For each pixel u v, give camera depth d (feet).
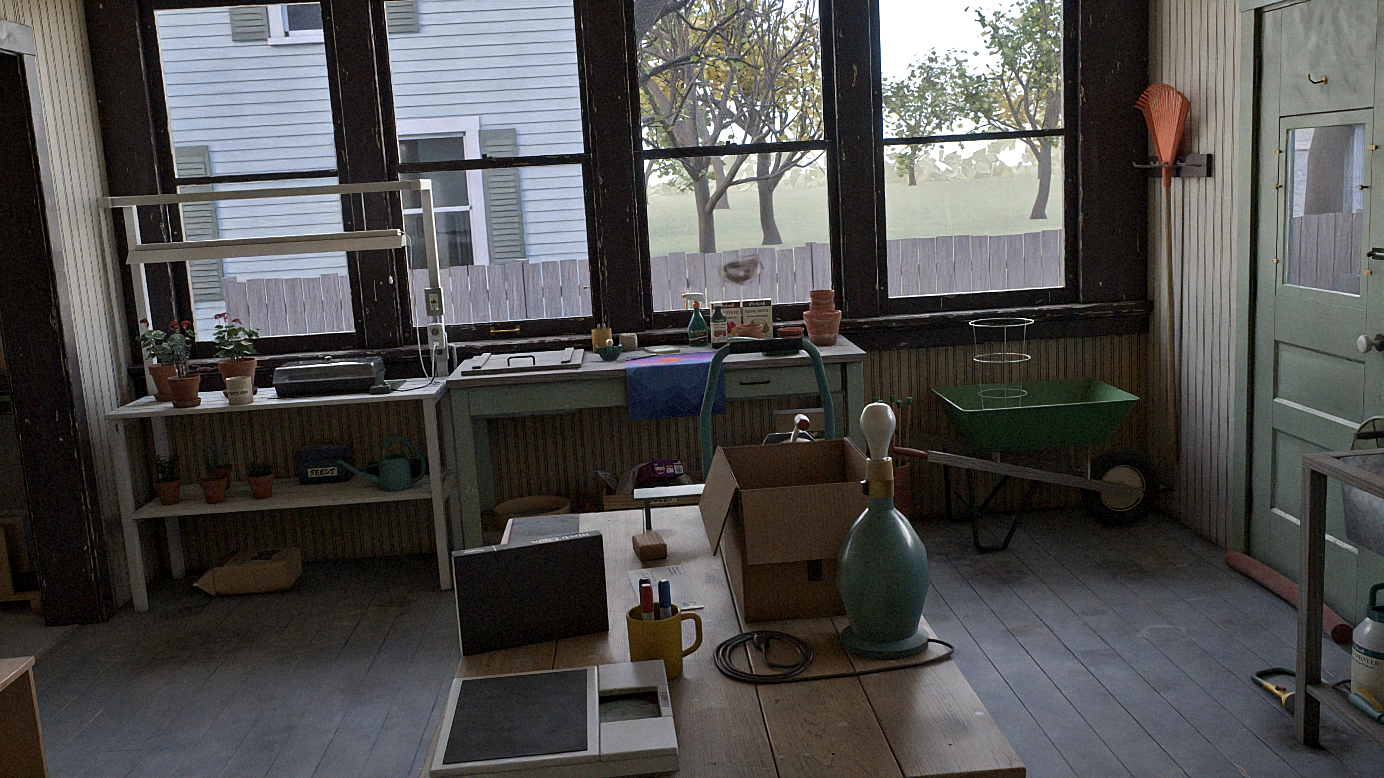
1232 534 15.398
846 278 17.307
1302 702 10.483
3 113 14.319
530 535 8.411
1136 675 12.113
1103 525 17.058
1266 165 14.132
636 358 15.949
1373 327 12.287
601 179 16.863
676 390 15.355
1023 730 11.086
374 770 11.034
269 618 15.215
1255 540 14.968
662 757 4.834
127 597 16.221
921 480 17.874
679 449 17.567
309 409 17.154
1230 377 15.305
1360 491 9.735
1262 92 14.114
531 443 17.420
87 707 12.804
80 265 15.484
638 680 5.501
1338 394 13.009
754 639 6.204
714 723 5.381
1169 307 16.595
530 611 6.400
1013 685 12.045
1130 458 16.739
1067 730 11.038
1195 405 16.334
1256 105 14.226
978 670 12.447
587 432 17.444
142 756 11.588
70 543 15.210
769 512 6.399
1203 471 16.216
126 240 16.614
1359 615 12.863
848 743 5.122
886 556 5.894
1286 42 13.538
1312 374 13.486
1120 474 16.861
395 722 12.012
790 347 9.306
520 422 17.360
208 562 17.431
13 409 14.920
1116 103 17.122
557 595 6.435
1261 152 14.224
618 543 8.138
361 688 12.889
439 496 15.712
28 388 14.863
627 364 15.574
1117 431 17.921
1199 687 11.762
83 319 15.471
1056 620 13.667
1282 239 13.901
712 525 6.772
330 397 15.574
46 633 15.136
